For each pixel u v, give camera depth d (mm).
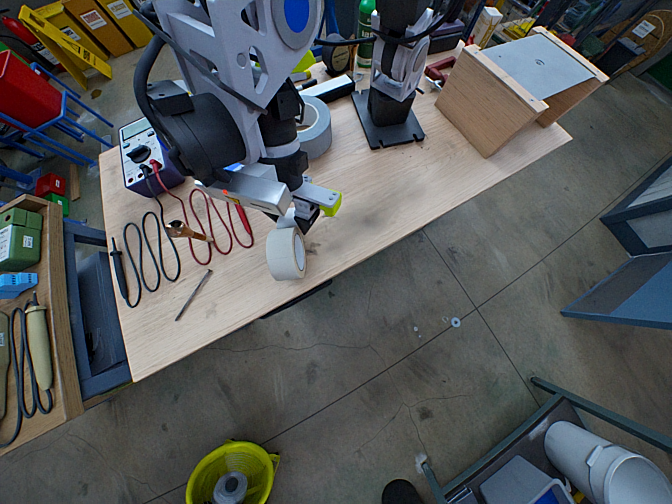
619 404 886
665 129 1505
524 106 259
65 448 825
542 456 686
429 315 1046
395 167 351
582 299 1019
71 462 807
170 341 264
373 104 345
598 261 1130
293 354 990
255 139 137
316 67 437
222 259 300
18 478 776
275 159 176
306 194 217
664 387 899
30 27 1167
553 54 295
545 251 1152
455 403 917
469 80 309
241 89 100
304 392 937
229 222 319
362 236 311
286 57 107
